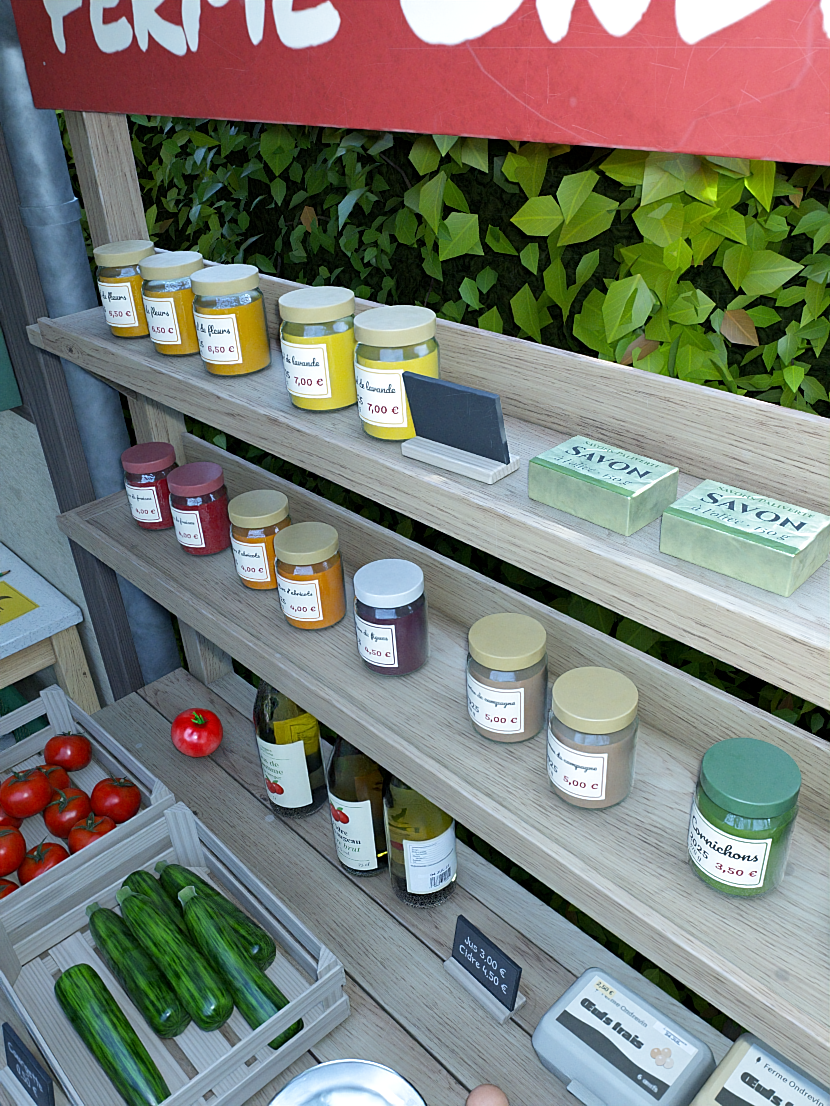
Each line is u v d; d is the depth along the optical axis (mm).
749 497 622
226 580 1129
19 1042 945
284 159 1320
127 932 1074
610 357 1046
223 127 1315
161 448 1229
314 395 861
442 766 814
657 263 961
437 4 639
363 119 736
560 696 757
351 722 884
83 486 1527
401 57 682
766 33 491
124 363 1010
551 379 787
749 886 686
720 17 505
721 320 975
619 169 939
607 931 1471
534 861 745
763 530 585
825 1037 584
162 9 870
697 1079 875
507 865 1761
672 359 958
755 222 909
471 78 644
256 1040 915
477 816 783
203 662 1521
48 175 1246
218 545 1177
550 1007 949
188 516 1147
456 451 759
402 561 950
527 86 613
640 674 849
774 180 881
